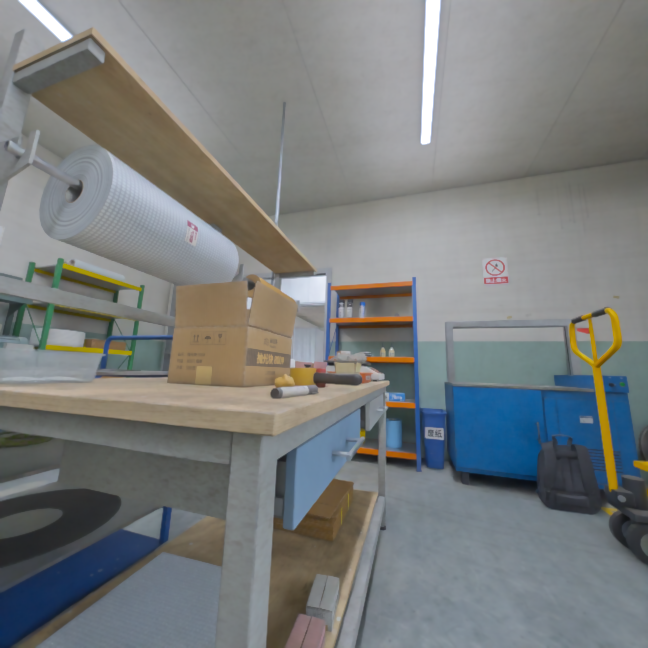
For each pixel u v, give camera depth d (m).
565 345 2.376
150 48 1.906
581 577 1.197
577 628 0.951
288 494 0.396
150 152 0.902
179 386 0.629
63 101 0.736
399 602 1.035
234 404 0.348
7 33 1.846
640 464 1.422
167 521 1.126
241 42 1.854
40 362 1.183
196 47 1.891
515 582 1.155
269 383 0.789
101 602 0.753
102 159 0.672
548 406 2.084
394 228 3.351
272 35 1.809
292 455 0.405
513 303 2.827
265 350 0.771
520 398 2.133
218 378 0.690
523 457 2.062
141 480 0.461
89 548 1.067
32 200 2.717
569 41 1.790
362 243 3.440
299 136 2.584
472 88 2.102
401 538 1.438
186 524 1.501
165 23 1.764
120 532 1.175
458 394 2.264
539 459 1.885
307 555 0.999
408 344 3.060
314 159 2.859
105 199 0.641
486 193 3.103
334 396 0.515
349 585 0.865
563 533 1.533
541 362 2.665
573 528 1.588
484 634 0.918
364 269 3.370
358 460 2.686
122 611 0.727
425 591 1.092
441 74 2.011
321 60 1.946
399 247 3.290
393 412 2.980
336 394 0.550
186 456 0.331
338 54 1.906
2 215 2.515
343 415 0.664
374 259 3.355
